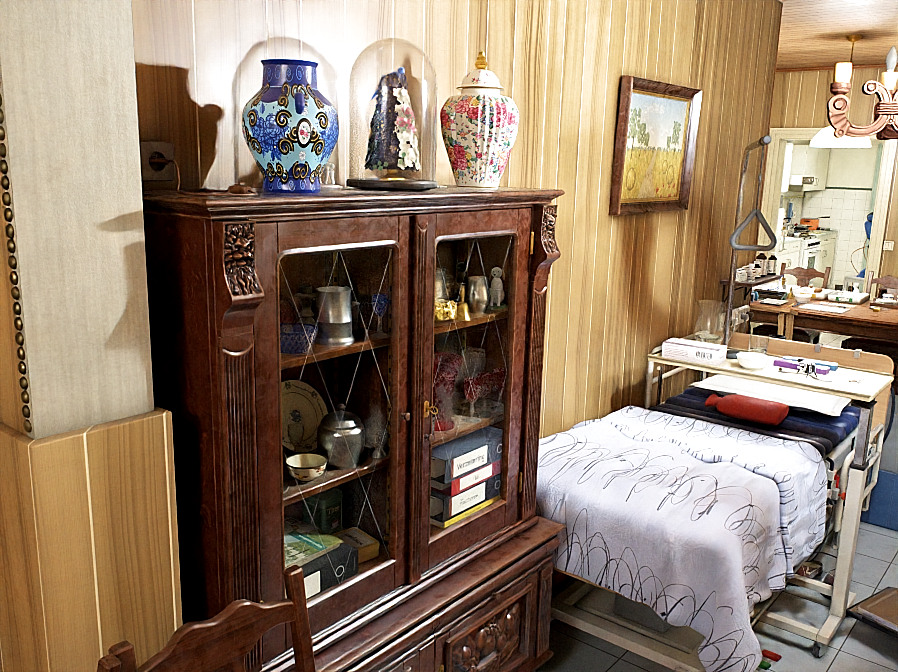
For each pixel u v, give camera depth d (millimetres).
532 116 2799
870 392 2836
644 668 2924
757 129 4509
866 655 3036
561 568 2675
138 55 1669
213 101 1821
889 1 4551
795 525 2811
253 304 1534
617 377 3635
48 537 1366
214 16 1790
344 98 2121
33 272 1306
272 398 1660
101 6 1323
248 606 1558
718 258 4360
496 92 2215
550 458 2785
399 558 2072
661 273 3824
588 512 2580
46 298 1329
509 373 2342
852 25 5344
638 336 3737
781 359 3193
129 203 1414
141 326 1470
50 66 1276
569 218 3097
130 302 1445
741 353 3165
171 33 1717
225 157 1869
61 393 1374
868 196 11607
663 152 3605
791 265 10463
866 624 3242
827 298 6407
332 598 1899
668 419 3365
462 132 2181
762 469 2789
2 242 1314
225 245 1478
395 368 1948
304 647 1638
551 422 3237
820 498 3044
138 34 1662
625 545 2512
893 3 4603
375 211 1798
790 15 5046
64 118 1305
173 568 1573
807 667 2954
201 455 1626
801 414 3663
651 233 3672
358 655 1870
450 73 2431
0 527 1456
